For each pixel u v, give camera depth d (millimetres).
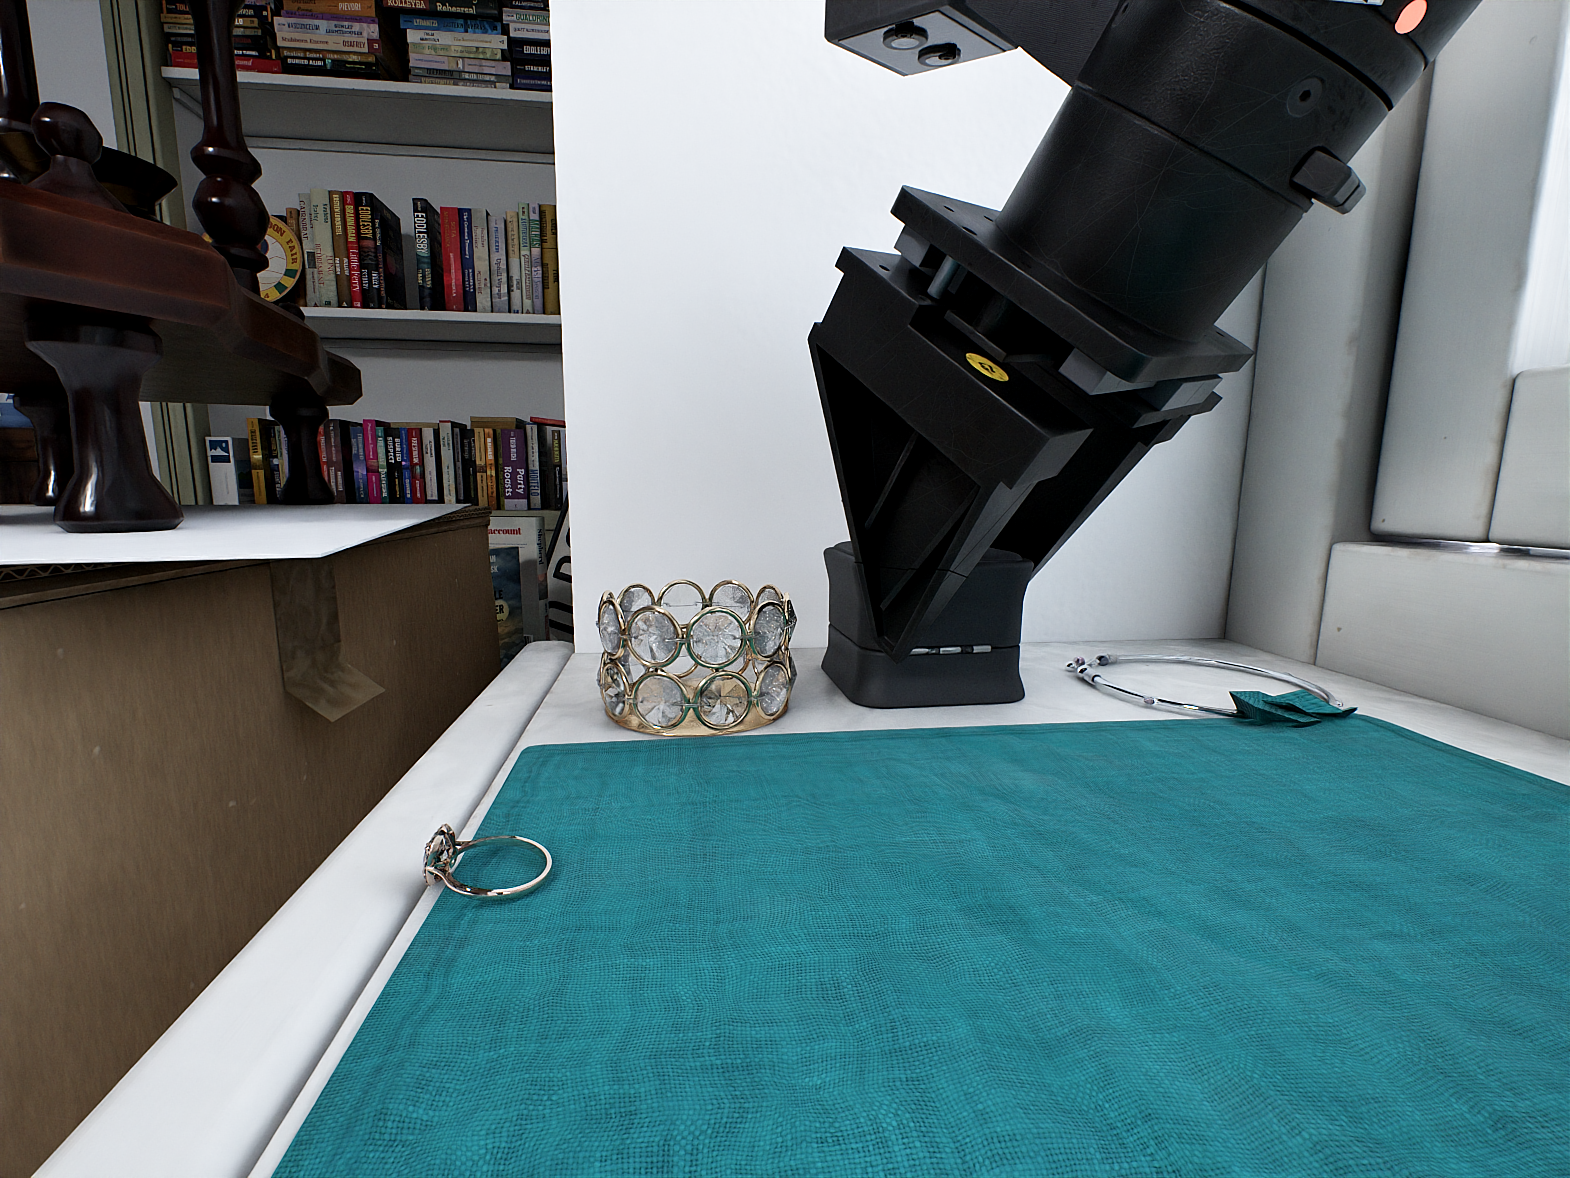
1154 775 175
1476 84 236
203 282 264
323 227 1616
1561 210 222
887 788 167
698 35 267
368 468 1711
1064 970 105
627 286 279
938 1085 85
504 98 1601
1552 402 218
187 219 1599
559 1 259
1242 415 321
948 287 181
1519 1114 81
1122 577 327
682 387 288
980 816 153
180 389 468
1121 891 125
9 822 197
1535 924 116
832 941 111
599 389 284
